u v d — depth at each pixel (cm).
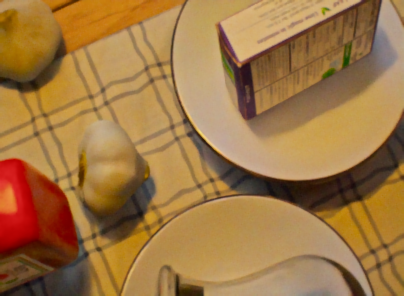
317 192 53.2
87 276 51.7
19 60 52.9
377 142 50.7
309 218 49.4
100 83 55.3
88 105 54.9
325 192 53.2
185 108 51.2
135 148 50.7
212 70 54.1
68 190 53.3
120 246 52.2
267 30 46.9
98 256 52.1
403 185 53.3
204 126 51.3
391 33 53.2
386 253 52.0
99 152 48.9
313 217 49.2
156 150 54.0
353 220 52.6
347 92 54.1
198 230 50.0
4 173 43.2
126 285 48.1
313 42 48.1
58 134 54.3
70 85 55.3
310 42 47.9
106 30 56.5
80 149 51.5
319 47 48.9
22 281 48.0
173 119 54.6
